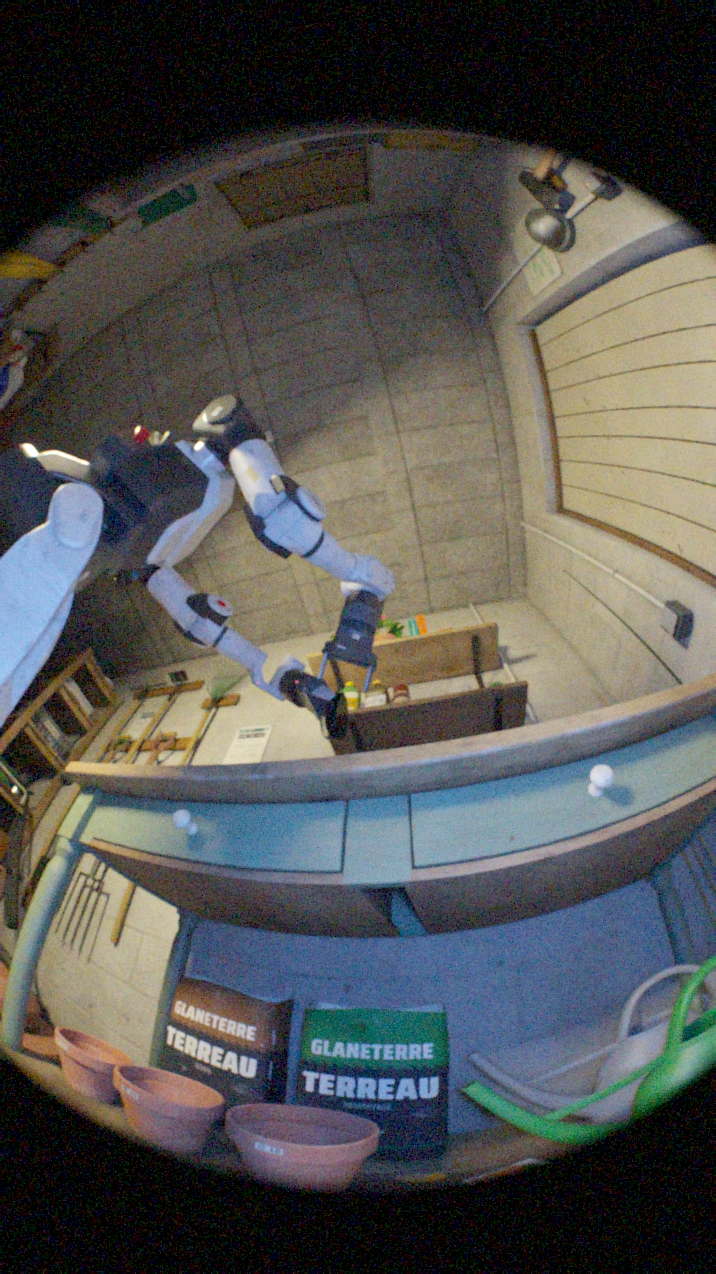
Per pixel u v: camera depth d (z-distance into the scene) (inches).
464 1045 12.11
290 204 15.79
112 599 73.65
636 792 11.38
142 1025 12.78
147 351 40.00
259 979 19.92
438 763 14.34
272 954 22.31
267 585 71.33
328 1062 9.02
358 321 40.32
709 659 19.51
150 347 39.55
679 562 23.37
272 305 37.53
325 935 21.16
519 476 55.76
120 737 53.93
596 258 8.81
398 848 13.23
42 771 52.24
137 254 15.45
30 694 57.79
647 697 13.17
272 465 21.45
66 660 64.55
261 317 39.03
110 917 24.72
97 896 25.21
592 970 14.15
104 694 67.90
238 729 53.45
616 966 13.31
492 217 14.01
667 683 26.60
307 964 21.26
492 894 13.52
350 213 21.26
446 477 57.34
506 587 69.19
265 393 48.75
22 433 43.69
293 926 19.54
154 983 18.01
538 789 13.63
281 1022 12.63
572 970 15.02
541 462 45.32
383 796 15.93
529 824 12.30
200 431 20.59
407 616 74.35
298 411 51.06
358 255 30.51
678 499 21.35
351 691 47.30
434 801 14.77
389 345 43.17
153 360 41.62
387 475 57.83
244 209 14.43
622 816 10.78
